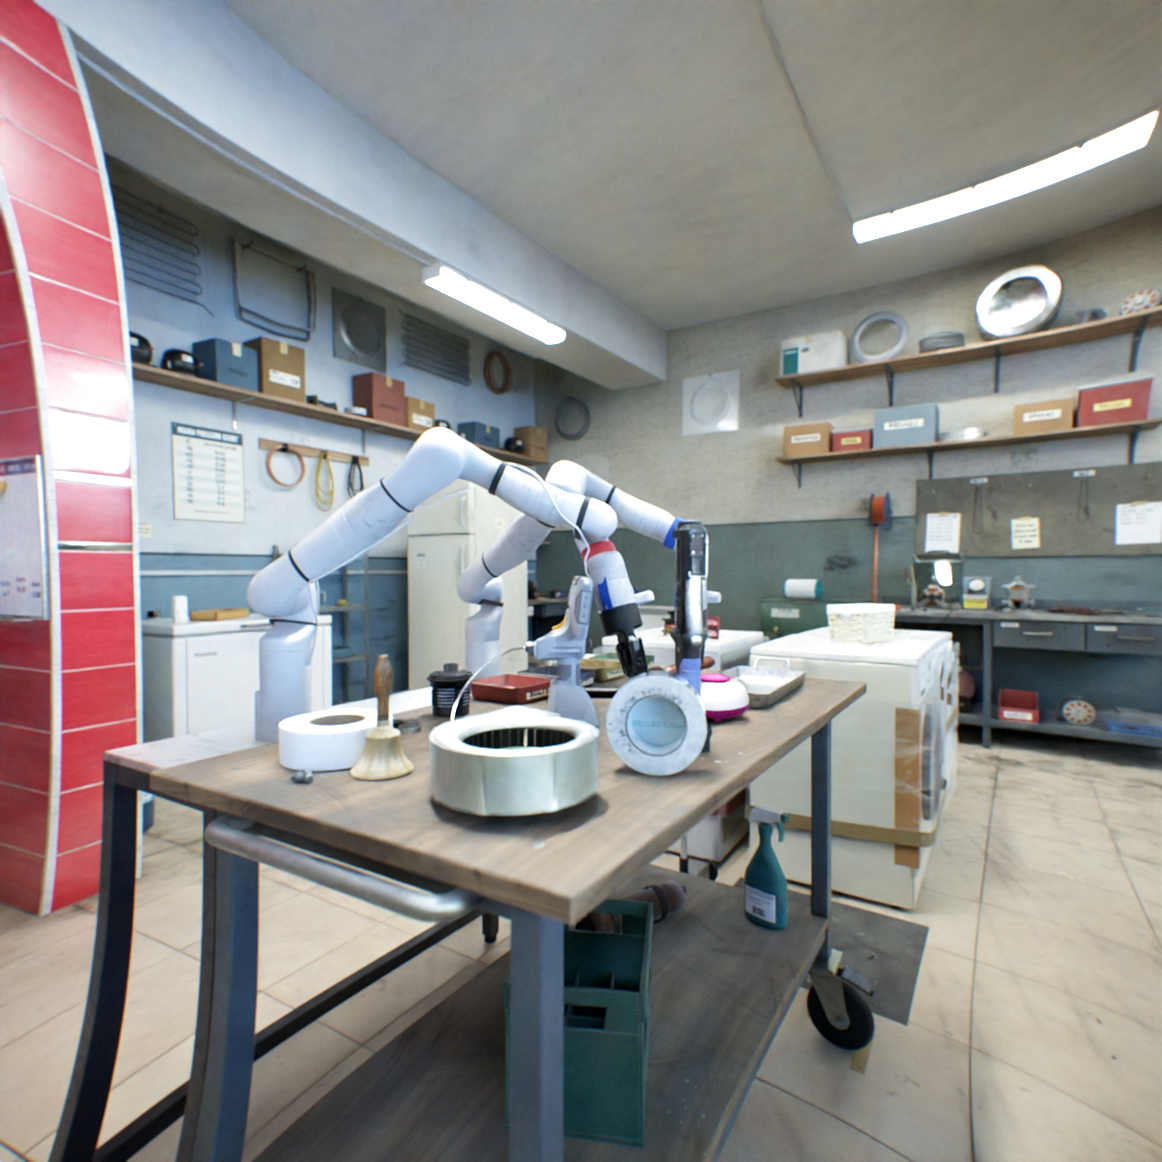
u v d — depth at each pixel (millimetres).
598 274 5067
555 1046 689
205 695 3600
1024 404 4593
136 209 3945
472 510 4631
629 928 1293
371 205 3429
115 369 2499
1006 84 3324
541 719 898
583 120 3367
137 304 3947
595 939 1302
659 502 6327
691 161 3695
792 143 3563
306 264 4822
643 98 3223
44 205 2383
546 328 4713
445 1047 1223
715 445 6020
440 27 2866
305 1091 1559
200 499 4223
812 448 5319
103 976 1264
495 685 1406
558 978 692
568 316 4898
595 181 3874
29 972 2102
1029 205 4287
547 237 4513
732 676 1684
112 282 2502
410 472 1197
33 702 2441
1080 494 4656
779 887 1602
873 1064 1627
